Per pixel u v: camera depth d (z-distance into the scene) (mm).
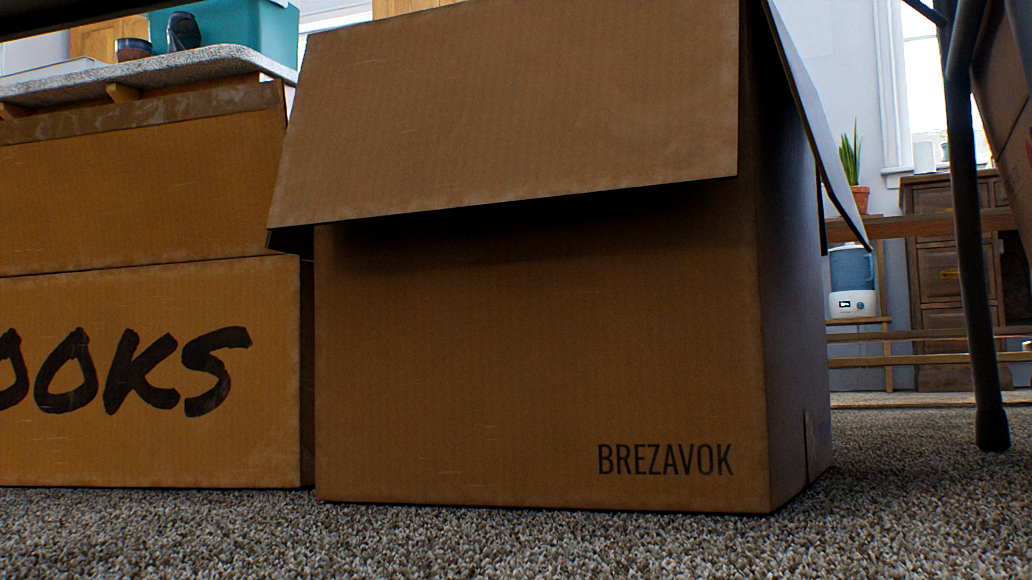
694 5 601
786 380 647
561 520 590
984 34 810
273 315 817
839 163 833
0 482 898
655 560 464
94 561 492
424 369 677
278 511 679
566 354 634
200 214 842
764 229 615
